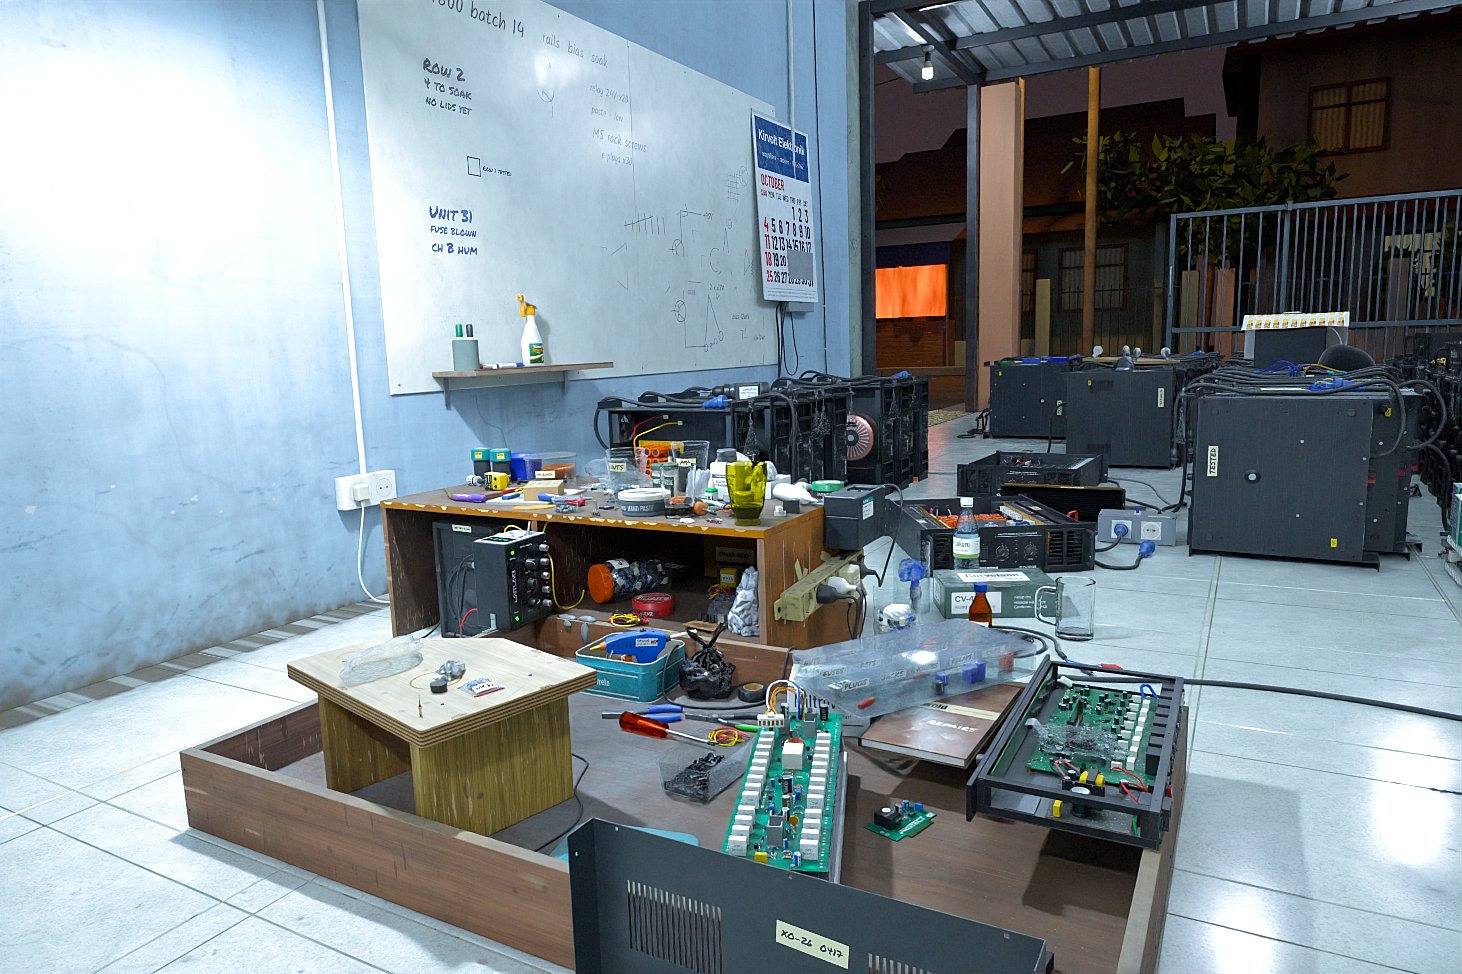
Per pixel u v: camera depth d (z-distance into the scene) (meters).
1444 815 1.317
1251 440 2.724
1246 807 1.356
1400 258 7.138
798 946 0.884
